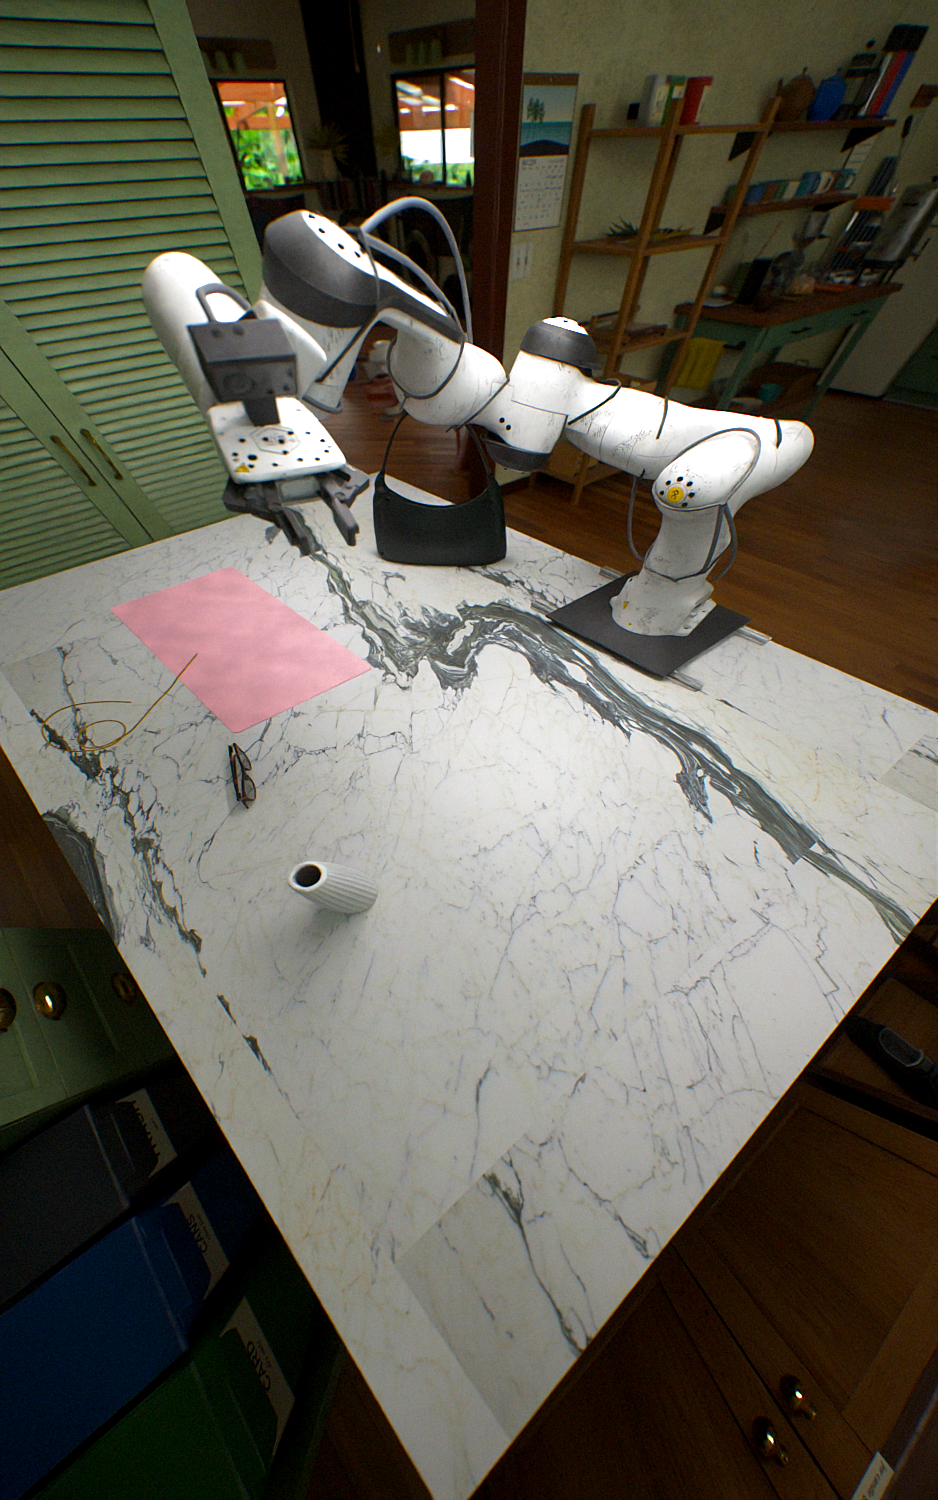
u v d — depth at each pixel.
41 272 0.929
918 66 2.284
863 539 2.592
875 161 2.593
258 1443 0.625
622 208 2.008
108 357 1.076
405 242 6.209
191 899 0.617
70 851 0.662
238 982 0.554
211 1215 0.841
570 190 1.839
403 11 4.678
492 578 1.048
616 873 0.626
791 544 2.577
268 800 0.707
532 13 1.405
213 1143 1.083
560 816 0.680
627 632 0.889
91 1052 0.862
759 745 0.750
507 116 1.547
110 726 0.804
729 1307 0.733
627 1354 0.777
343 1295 0.402
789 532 2.653
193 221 0.991
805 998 0.532
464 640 0.921
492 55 1.450
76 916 1.410
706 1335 0.718
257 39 4.921
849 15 1.920
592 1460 0.676
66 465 1.185
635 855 0.641
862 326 2.992
